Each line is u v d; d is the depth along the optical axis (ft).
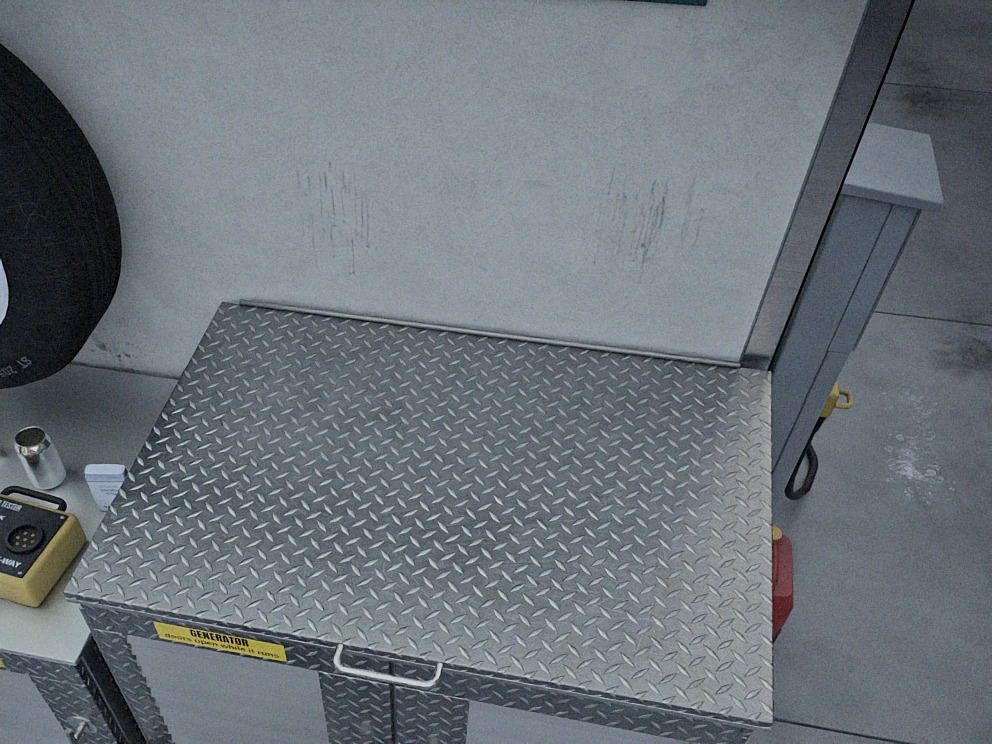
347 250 5.360
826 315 7.073
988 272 11.879
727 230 4.750
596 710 4.231
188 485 4.845
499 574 4.450
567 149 4.606
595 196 4.765
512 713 4.457
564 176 4.719
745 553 4.490
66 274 4.934
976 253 12.122
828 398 8.009
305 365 5.386
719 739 4.186
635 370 5.288
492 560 4.502
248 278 5.681
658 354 5.326
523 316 5.443
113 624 4.637
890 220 6.397
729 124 4.341
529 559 4.500
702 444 4.929
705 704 4.008
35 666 5.243
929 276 11.857
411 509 4.709
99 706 5.525
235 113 4.853
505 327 5.534
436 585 4.421
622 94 4.343
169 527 4.677
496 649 4.199
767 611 4.287
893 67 15.146
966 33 15.828
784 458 8.265
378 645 4.227
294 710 4.982
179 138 5.041
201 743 5.624
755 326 5.136
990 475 9.826
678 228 4.801
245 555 4.558
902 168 6.394
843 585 9.028
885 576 9.080
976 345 11.053
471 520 4.656
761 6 3.933
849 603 8.902
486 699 4.381
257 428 5.085
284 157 4.988
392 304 5.588
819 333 7.207
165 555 4.570
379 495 4.771
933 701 8.258
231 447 5.003
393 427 5.064
